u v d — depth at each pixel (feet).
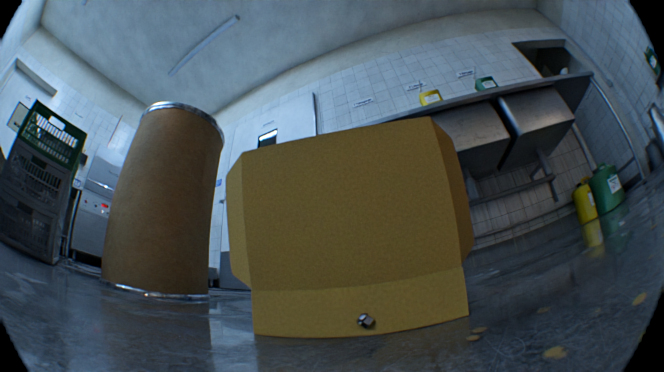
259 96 10.022
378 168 1.009
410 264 0.890
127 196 2.106
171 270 2.112
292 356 0.598
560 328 0.222
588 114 4.573
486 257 3.808
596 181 1.861
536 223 3.431
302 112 7.774
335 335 0.831
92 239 4.618
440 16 7.096
